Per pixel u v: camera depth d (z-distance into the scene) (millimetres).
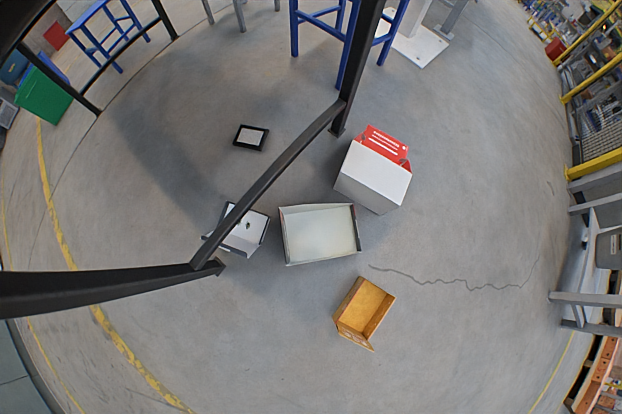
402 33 847
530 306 639
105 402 477
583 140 649
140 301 609
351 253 636
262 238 644
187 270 428
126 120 733
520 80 909
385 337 622
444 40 895
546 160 790
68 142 712
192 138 720
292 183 700
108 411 464
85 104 623
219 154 711
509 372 576
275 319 625
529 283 660
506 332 619
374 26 298
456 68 847
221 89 761
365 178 541
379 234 681
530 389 535
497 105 823
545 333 607
